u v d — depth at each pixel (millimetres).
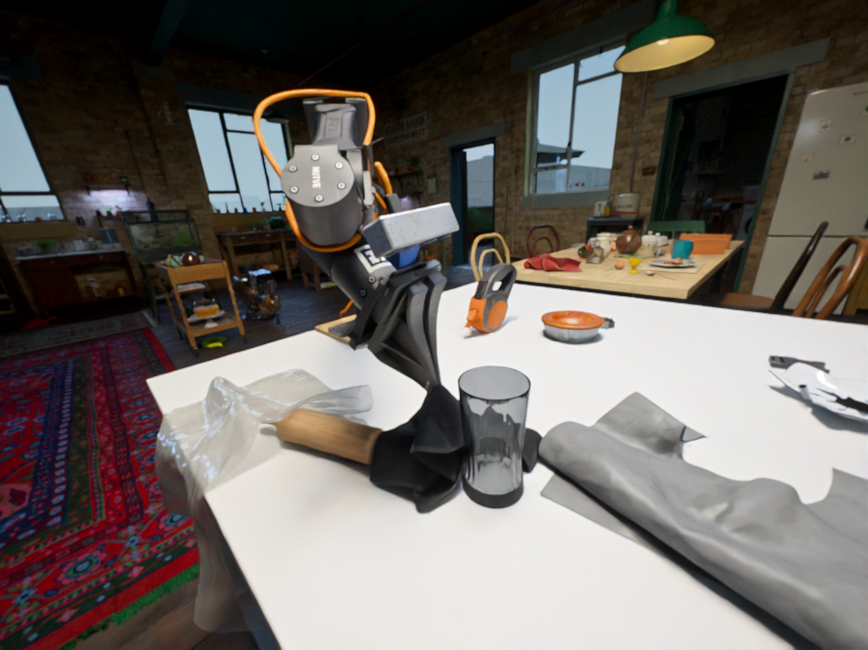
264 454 414
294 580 268
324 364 657
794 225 2934
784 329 695
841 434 392
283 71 6031
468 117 5580
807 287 2982
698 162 5894
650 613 234
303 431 401
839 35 2881
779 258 3054
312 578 269
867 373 515
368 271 317
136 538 1230
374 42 5208
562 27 4288
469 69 5331
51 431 1923
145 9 4075
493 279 738
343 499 342
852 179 2652
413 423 405
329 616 243
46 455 1718
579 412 461
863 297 2896
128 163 4906
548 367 592
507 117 5114
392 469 349
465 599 248
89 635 952
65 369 2775
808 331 679
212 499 351
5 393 2415
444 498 336
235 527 318
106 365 2810
